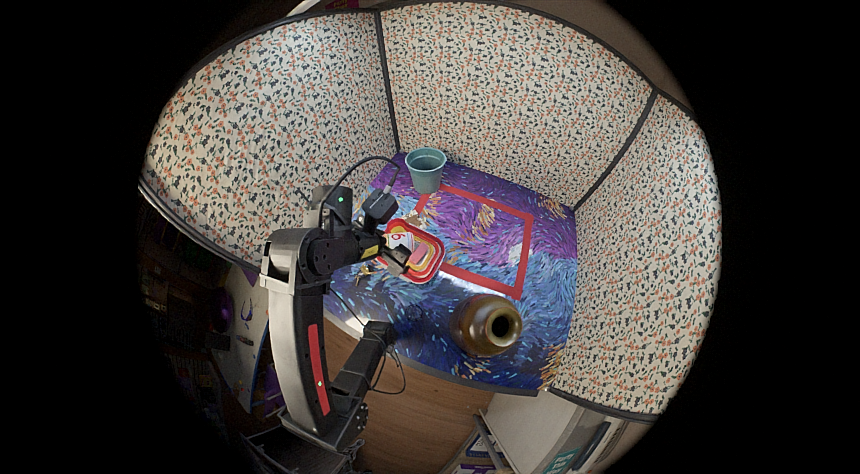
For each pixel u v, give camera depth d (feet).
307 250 0.437
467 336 1.053
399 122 2.396
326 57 0.810
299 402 0.265
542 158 1.918
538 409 1.190
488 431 1.837
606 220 1.380
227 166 0.567
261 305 2.040
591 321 1.145
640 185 0.756
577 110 1.079
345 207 0.679
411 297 1.794
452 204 2.347
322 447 1.205
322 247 0.478
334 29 0.594
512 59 0.990
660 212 0.475
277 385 1.850
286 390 0.275
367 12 0.625
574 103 1.035
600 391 0.475
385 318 1.688
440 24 0.841
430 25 0.874
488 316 1.049
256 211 0.982
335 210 0.619
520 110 1.513
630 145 0.825
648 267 0.577
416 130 2.442
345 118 1.541
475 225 2.183
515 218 2.220
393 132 2.555
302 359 0.331
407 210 2.322
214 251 0.576
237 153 0.613
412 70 1.521
